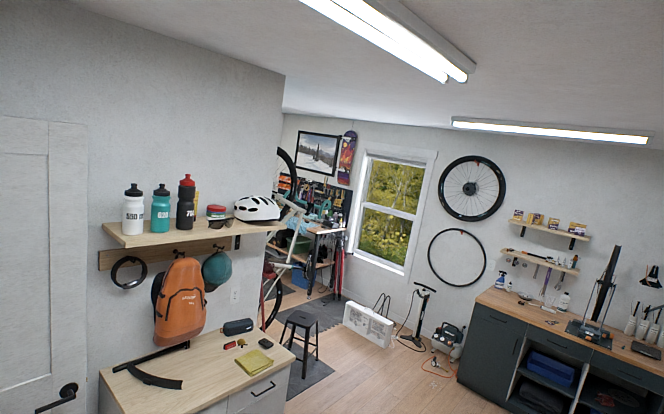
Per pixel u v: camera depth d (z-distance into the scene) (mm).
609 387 2913
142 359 1693
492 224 3580
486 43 971
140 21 1310
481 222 3651
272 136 2037
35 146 1137
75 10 1239
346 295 4901
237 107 1818
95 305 1535
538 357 3144
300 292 4800
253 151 1963
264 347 1975
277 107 2012
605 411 2596
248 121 1889
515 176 3414
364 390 3063
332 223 4637
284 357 1914
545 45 917
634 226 2855
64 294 1307
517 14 761
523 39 899
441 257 3962
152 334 1775
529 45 935
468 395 3210
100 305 1550
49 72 1228
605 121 1885
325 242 5127
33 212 1184
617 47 857
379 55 1266
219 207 1768
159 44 1468
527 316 2913
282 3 909
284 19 1033
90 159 1385
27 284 1220
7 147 1085
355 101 2687
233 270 2066
